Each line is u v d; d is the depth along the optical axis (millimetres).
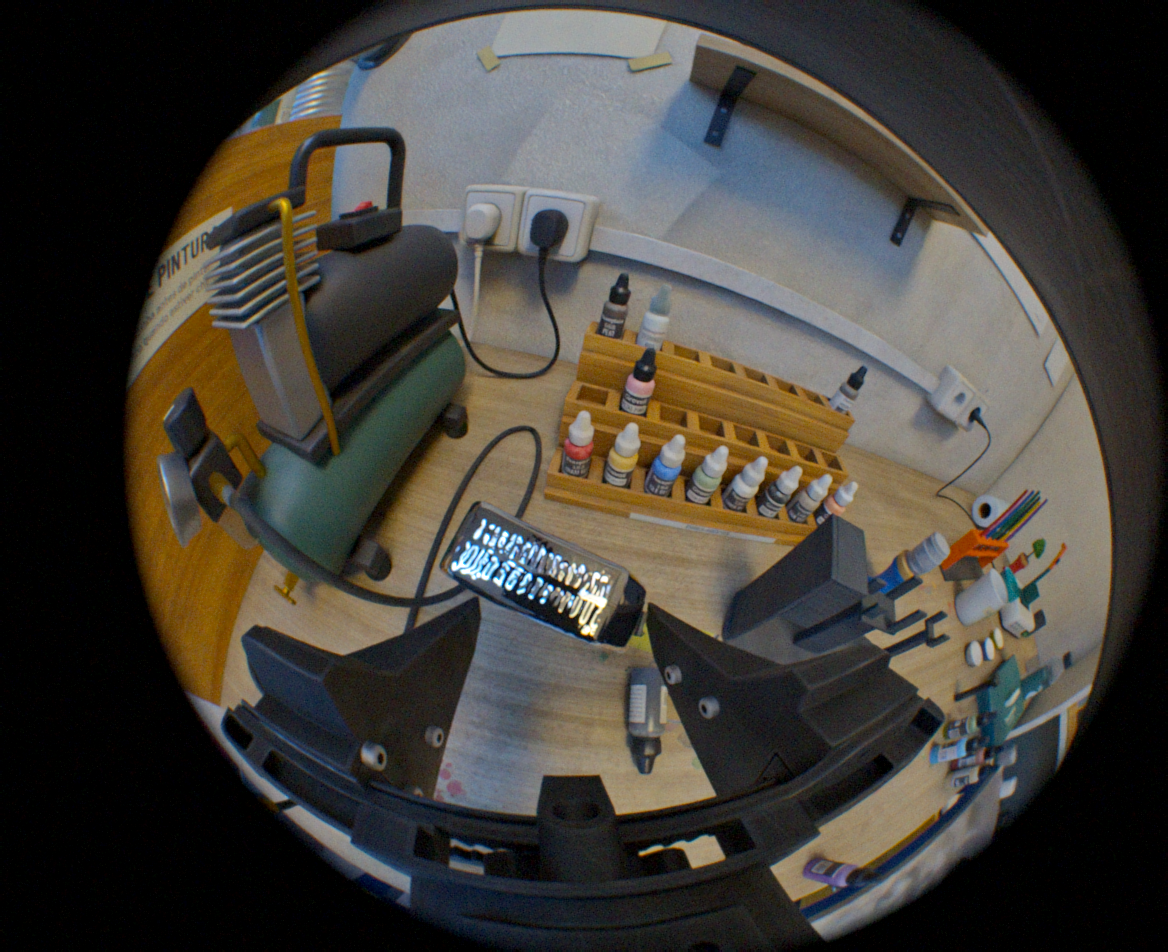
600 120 237
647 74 191
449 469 276
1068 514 293
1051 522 352
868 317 379
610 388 319
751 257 349
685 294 393
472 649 84
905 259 306
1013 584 275
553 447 336
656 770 146
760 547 315
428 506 242
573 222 295
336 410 137
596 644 77
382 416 182
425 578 195
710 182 289
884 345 389
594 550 266
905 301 349
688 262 349
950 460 559
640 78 195
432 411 245
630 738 162
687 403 326
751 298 388
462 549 77
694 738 69
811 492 293
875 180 242
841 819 104
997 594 260
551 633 205
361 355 145
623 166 280
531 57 160
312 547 112
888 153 168
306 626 122
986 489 629
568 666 191
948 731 151
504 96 199
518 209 281
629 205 315
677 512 301
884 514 419
